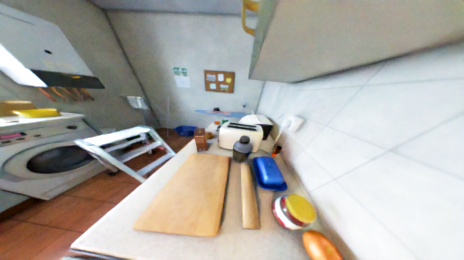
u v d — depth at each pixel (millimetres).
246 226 206
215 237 206
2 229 625
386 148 168
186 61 1434
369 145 190
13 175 632
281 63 263
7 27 644
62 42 837
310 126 358
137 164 1233
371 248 164
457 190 111
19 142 642
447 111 124
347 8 95
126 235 198
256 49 197
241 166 385
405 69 164
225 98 1735
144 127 957
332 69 274
